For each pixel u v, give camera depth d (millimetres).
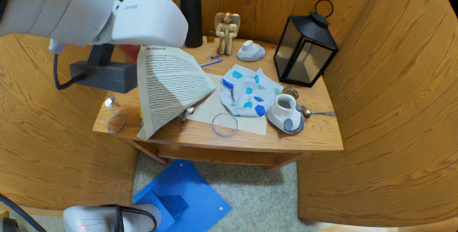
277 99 323
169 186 835
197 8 357
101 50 120
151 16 105
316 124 384
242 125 369
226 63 465
